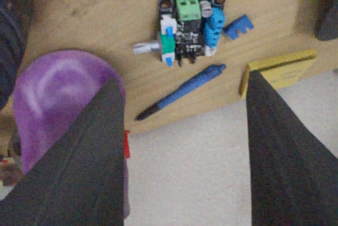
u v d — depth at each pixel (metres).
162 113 0.259
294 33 0.141
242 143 0.287
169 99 0.205
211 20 0.104
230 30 0.121
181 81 0.187
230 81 0.207
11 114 0.170
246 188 0.268
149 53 0.137
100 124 0.055
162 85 0.187
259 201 0.056
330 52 0.179
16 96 0.114
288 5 0.110
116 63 0.140
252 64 0.175
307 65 0.182
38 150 0.100
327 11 0.094
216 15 0.101
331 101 0.245
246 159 0.279
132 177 0.346
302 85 0.269
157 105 0.218
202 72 0.173
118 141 0.068
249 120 0.065
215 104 0.268
